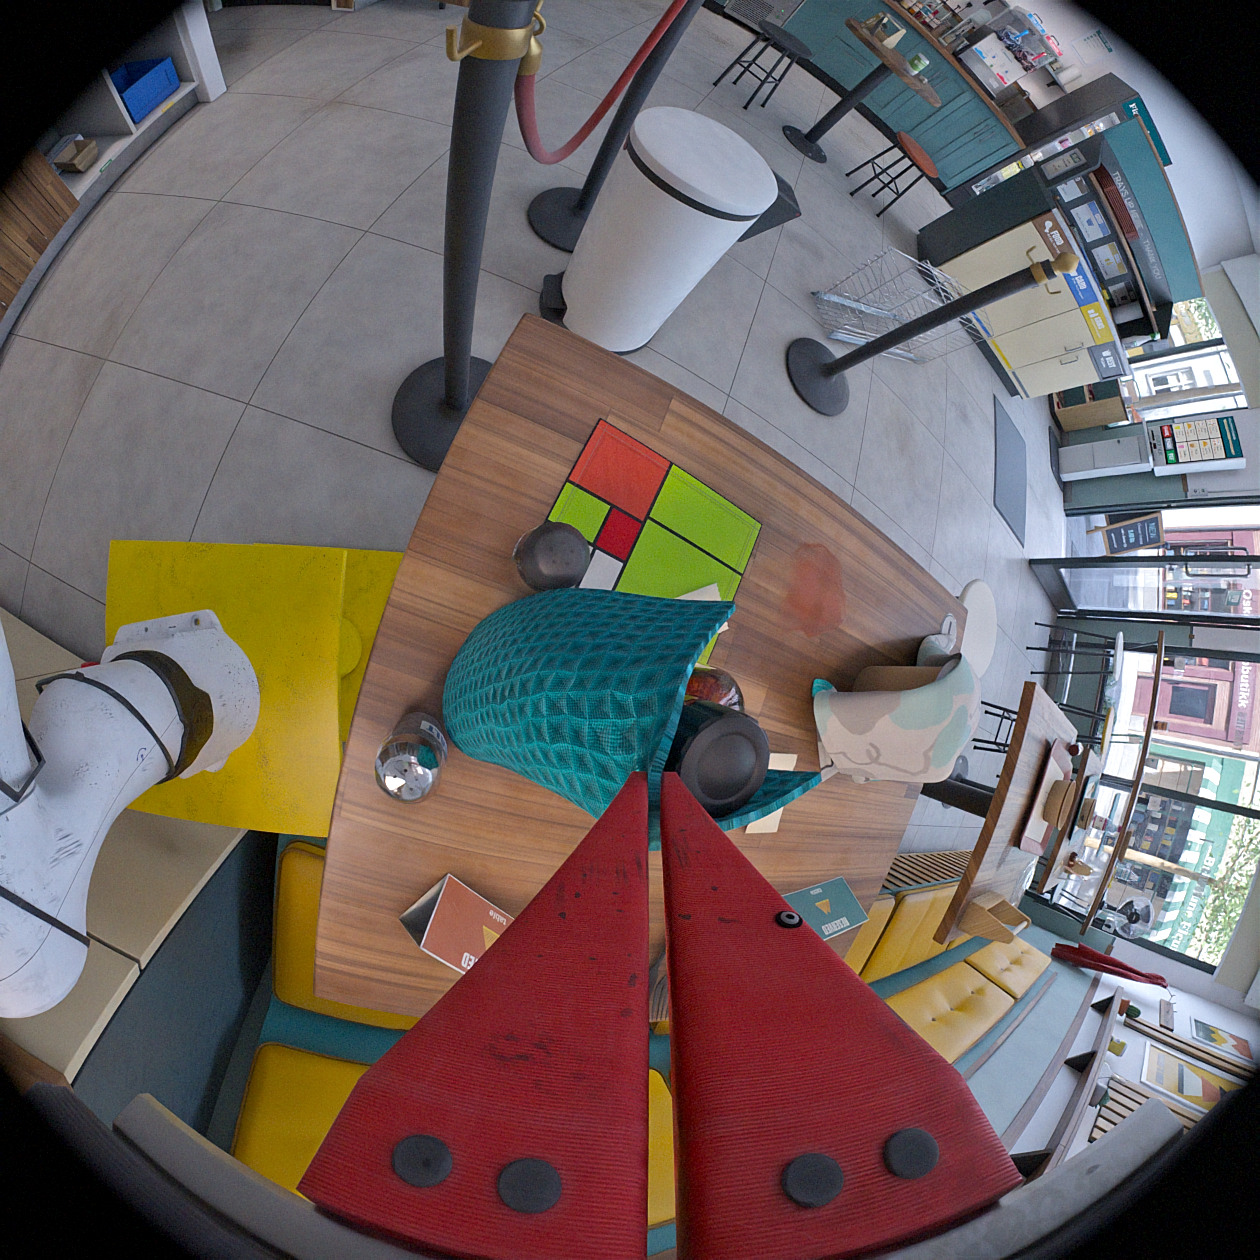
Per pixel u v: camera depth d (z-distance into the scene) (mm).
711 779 110
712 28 1093
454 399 809
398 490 893
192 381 645
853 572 419
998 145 1234
